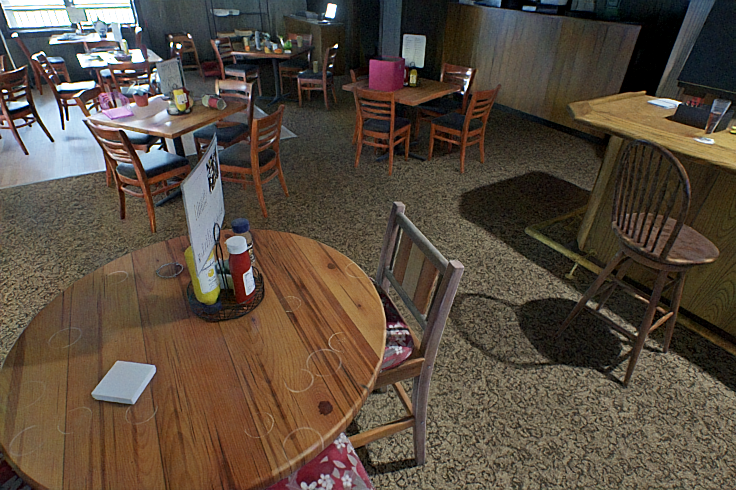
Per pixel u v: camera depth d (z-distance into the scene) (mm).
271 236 1411
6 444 789
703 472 1832
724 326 2419
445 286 1279
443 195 4001
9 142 4903
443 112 4741
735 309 2348
